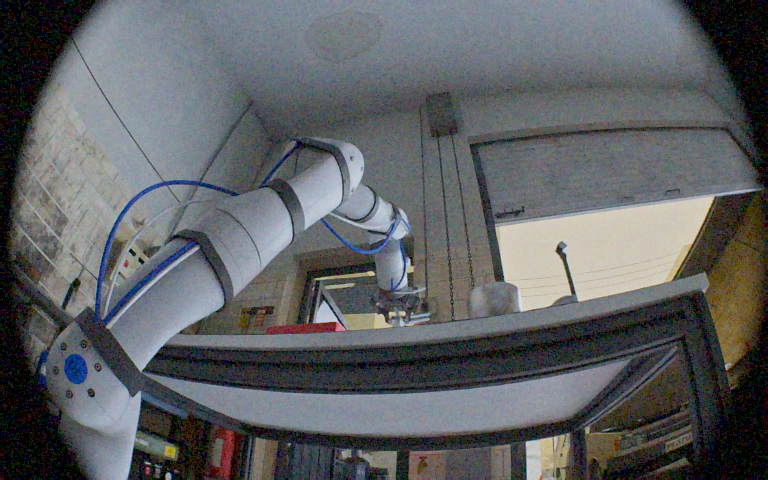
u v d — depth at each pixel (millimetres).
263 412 884
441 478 1323
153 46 1898
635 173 2257
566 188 2374
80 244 1359
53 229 1157
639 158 2340
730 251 3381
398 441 1056
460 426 865
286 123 3595
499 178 2626
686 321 291
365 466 5293
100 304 216
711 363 250
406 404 644
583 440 855
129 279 247
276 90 3262
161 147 2114
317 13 2606
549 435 912
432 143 2937
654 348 316
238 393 715
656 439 2081
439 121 2867
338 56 2976
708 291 4126
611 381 572
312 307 2563
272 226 361
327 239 2539
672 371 2878
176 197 2261
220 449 1518
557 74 2914
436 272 2074
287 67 3055
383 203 689
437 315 1893
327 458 2371
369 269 2557
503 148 2847
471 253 2088
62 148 1200
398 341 396
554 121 2722
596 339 339
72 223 1304
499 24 2599
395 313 5182
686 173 2080
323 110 3470
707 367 244
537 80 3010
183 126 2357
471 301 451
